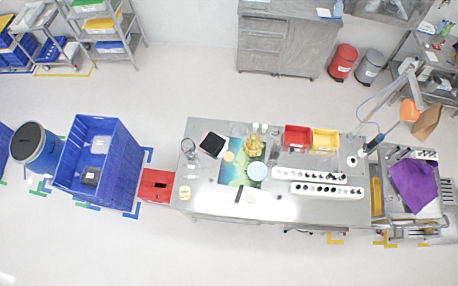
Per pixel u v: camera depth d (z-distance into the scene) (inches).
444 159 91.09
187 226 83.67
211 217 56.51
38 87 110.67
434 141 94.83
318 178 55.73
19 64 112.24
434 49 76.76
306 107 102.26
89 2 79.49
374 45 100.61
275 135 61.77
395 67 101.15
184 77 109.40
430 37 79.57
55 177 63.70
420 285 70.76
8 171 91.83
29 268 75.25
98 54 106.07
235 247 80.58
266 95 104.82
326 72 109.97
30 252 77.91
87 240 81.02
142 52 116.65
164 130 98.83
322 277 75.30
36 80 112.75
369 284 73.03
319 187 53.53
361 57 109.11
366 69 99.64
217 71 110.42
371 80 104.36
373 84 107.39
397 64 101.97
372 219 57.18
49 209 85.39
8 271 73.91
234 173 58.56
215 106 102.93
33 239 80.13
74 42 113.13
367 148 49.89
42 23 87.61
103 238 81.53
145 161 93.59
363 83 105.44
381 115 100.48
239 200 55.10
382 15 74.31
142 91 106.87
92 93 107.42
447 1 67.27
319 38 82.62
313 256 78.44
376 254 77.26
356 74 107.12
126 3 97.81
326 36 81.16
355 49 96.96
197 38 114.82
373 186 65.23
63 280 74.41
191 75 109.77
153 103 104.15
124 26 95.95
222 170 58.90
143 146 96.08
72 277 75.11
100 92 107.47
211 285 75.41
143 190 80.23
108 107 103.96
